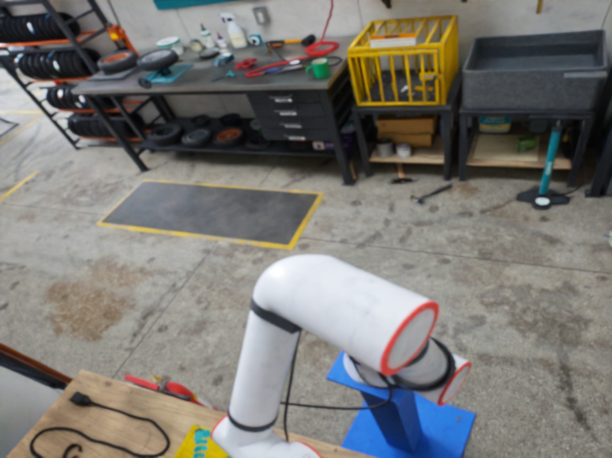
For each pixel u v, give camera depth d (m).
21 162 4.268
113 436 1.062
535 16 2.354
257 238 2.754
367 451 1.697
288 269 0.582
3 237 3.343
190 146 3.420
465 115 2.391
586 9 2.263
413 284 2.266
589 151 2.772
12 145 4.622
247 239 2.765
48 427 1.116
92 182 3.702
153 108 3.950
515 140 2.748
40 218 3.441
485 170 2.832
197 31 3.120
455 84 2.580
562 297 2.042
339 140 2.685
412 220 2.619
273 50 2.850
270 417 0.717
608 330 1.878
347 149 2.983
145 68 2.757
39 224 3.379
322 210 2.851
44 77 3.616
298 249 2.623
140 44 3.380
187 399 1.589
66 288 2.768
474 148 2.775
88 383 1.192
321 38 2.690
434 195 2.748
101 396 1.153
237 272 2.579
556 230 2.348
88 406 1.138
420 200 2.692
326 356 2.056
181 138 3.536
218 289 2.508
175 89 2.722
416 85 2.652
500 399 1.755
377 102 2.545
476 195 2.673
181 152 3.796
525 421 1.675
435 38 2.629
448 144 2.588
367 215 2.730
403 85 2.685
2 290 2.875
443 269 2.301
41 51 3.249
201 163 3.594
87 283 2.765
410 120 2.747
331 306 0.526
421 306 0.500
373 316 0.498
